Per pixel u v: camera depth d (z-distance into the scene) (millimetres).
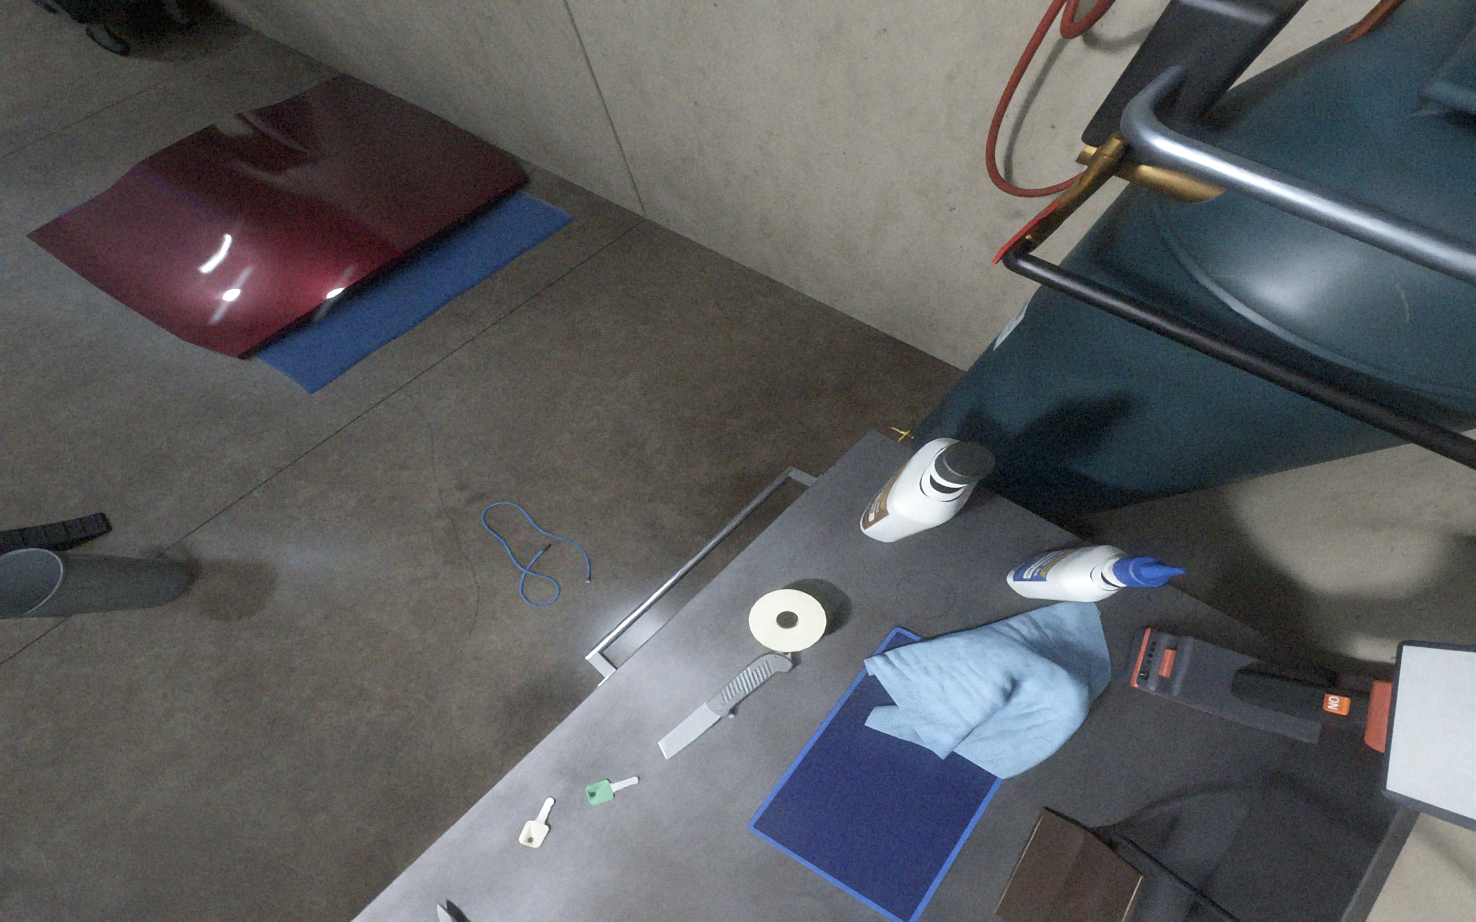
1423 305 323
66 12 2057
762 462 1499
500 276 1771
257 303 1653
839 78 960
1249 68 644
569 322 1695
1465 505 520
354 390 1615
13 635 1360
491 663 1312
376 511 1467
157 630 1358
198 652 1335
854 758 440
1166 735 445
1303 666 463
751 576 502
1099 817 425
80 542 1439
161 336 1706
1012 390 693
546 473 1500
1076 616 473
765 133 1182
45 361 1678
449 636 1338
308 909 1132
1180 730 447
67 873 1165
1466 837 335
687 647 479
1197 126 415
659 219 1811
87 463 1540
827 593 495
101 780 1232
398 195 1779
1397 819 347
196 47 2277
